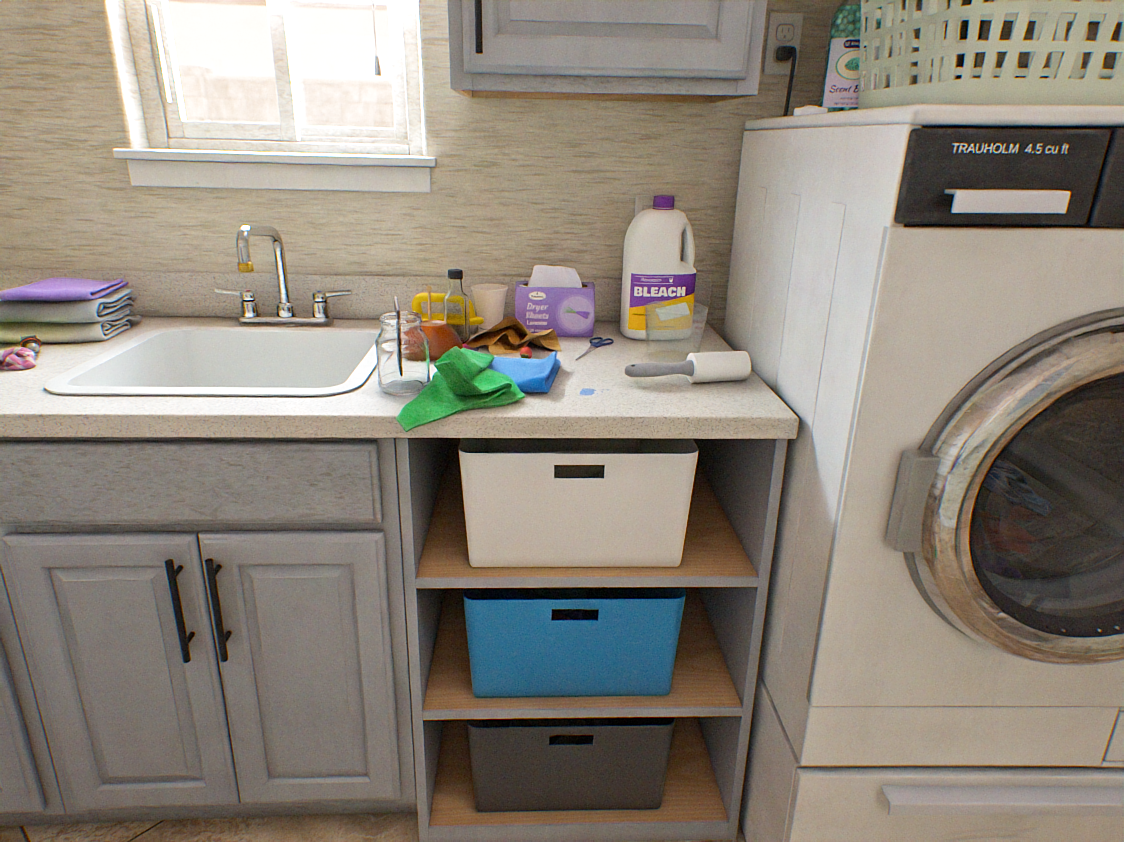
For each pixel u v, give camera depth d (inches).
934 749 46.33
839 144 40.95
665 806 59.40
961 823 48.42
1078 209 34.94
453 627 62.50
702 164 64.11
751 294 56.59
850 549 41.06
